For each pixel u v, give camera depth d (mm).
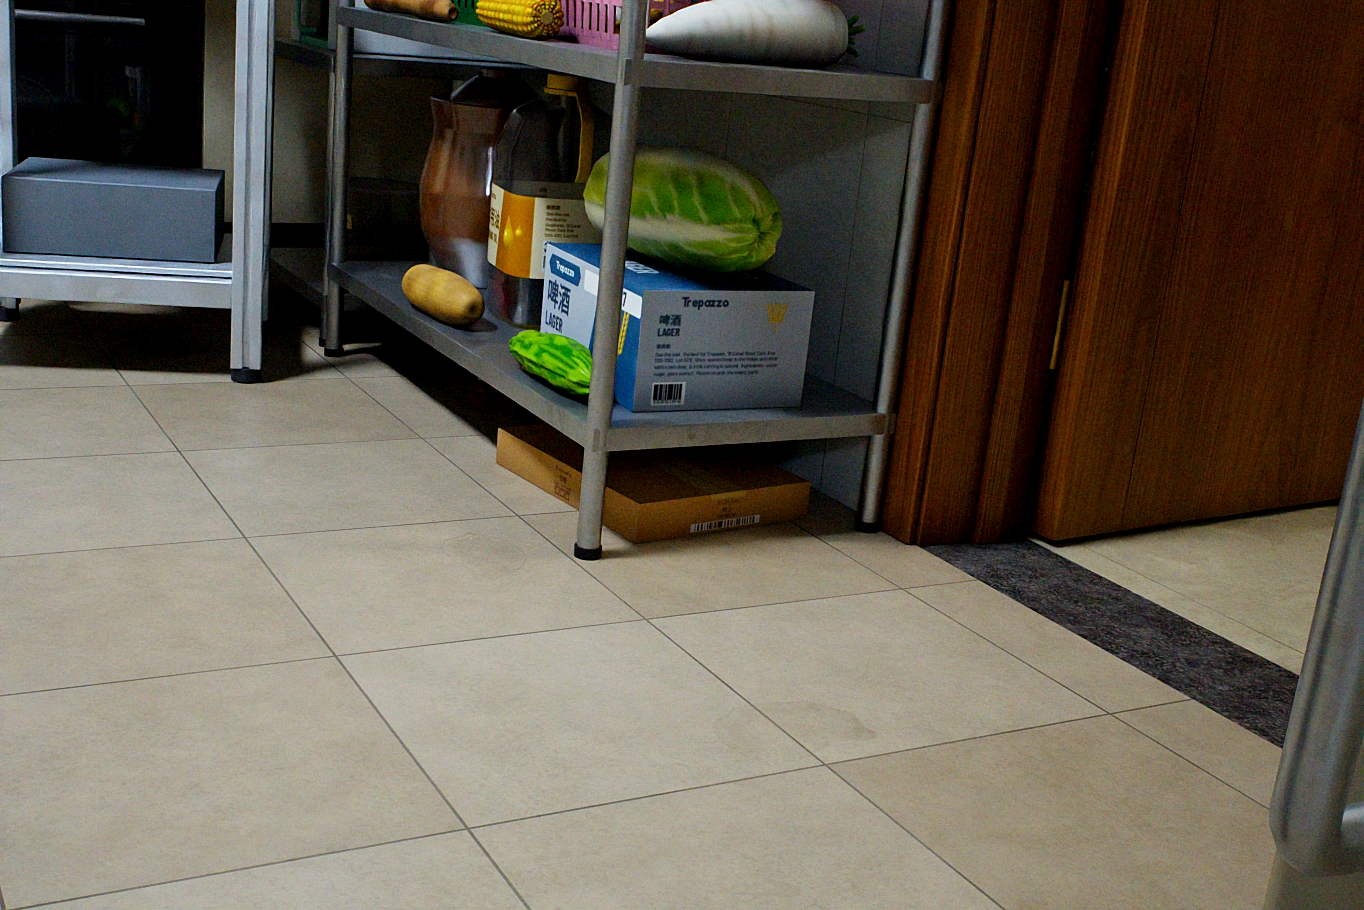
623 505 1696
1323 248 1899
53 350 2234
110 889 987
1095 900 1081
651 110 2238
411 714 1254
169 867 1016
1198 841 1174
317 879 1018
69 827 1050
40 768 1121
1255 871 1139
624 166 1510
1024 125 1653
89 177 2141
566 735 1244
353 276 2224
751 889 1054
